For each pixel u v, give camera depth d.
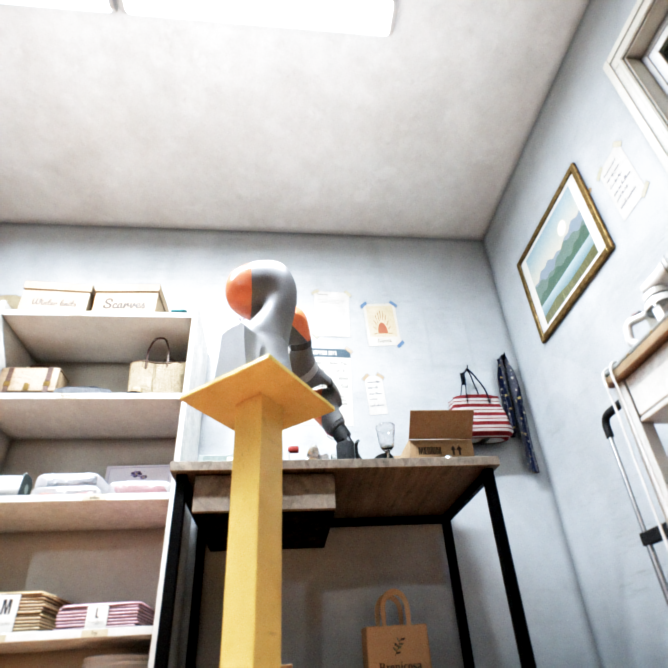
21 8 1.937
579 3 2.045
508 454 2.357
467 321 2.760
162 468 2.032
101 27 2.009
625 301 1.809
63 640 1.476
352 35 2.095
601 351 1.943
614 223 1.873
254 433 1.231
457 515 2.175
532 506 2.233
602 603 1.920
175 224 2.869
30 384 1.994
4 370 2.014
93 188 2.633
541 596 2.033
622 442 1.817
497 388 2.547
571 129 2.160
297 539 1.819
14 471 2.030
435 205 2.873
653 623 1.657
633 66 1.791
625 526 1.796
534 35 2.138
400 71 2.232
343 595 1.955
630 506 1.772
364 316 2.698
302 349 1.944
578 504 2.083
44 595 1.533
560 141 2.246
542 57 2.217
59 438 2.114
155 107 2.296
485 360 2.633
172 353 2.309
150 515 1.831
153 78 2.188
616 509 1.845
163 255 2.775
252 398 1.290
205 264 2.773
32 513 1.736
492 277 2.960
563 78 2.225
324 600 1.938
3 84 2.167
